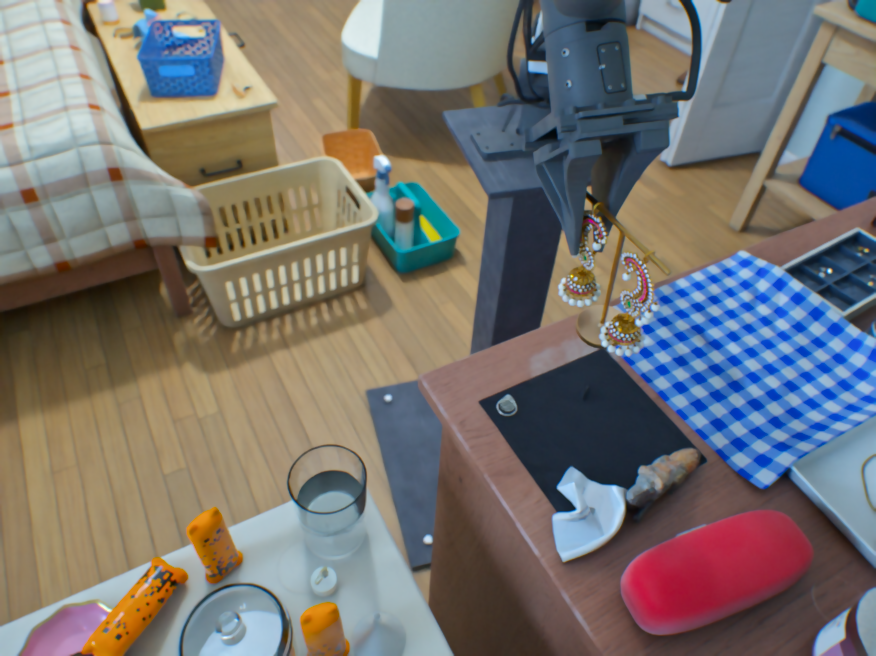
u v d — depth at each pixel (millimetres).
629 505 576
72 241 1553
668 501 589
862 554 558
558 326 737
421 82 2284
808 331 744
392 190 2225
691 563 506
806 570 518
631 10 3473
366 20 2383
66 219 1516
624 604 523
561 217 520
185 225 1656
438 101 2873
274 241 2116
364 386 1754
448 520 807
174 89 1858
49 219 1498
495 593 734
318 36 3295
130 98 1860
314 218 2139
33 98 1573
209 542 570
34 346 1804
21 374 1735
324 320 1918
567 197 472
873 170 1889
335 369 1791
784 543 520
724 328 744
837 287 777
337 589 622
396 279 2055
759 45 2288
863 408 659
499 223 1084
